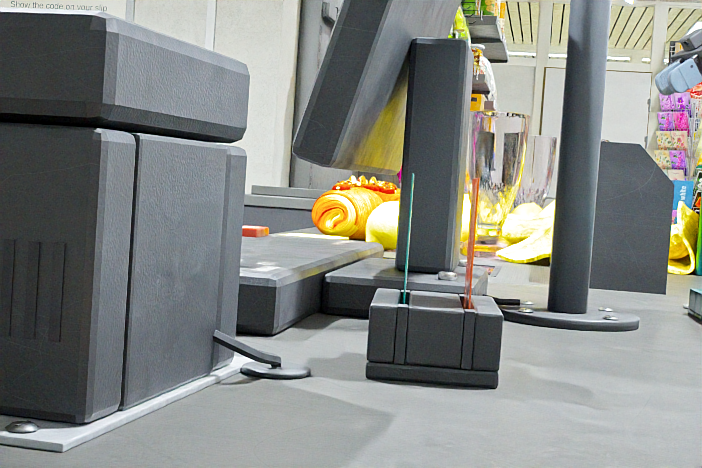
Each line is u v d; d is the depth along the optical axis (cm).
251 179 319.7
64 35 36.3
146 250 40.1
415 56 77.3
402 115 86.2
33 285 36.7
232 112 47.6
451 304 52.9
